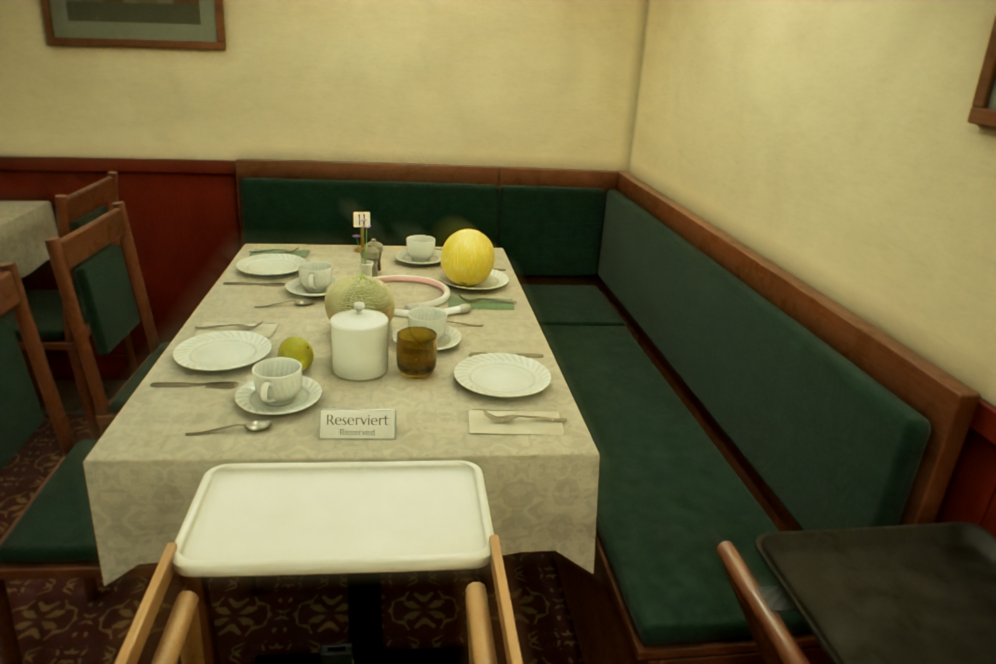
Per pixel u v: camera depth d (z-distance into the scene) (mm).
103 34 2350
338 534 899
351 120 2573
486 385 1328
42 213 2467
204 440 1110
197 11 2359
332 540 887
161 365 1345
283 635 1689
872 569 892
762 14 1713
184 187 2595
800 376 1377
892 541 941
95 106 2446
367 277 1494
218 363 1350
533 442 1162
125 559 1108
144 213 2614
